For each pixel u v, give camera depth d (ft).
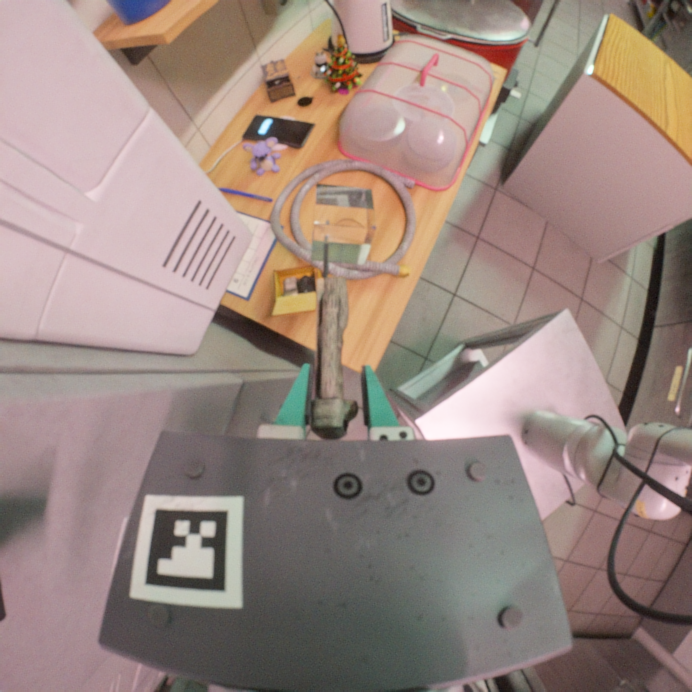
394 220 1.840
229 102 1.862
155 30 0.632
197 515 0.238
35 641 0.207
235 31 1.420
